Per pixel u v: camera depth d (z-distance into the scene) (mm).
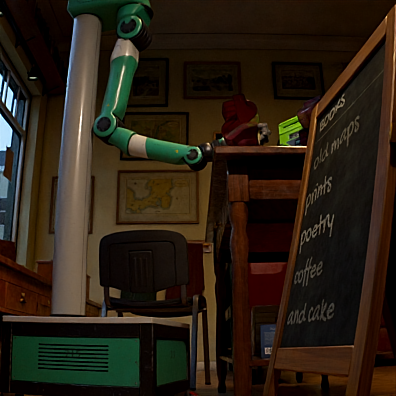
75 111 1909
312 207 1213
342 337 843
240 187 1460
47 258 5012
